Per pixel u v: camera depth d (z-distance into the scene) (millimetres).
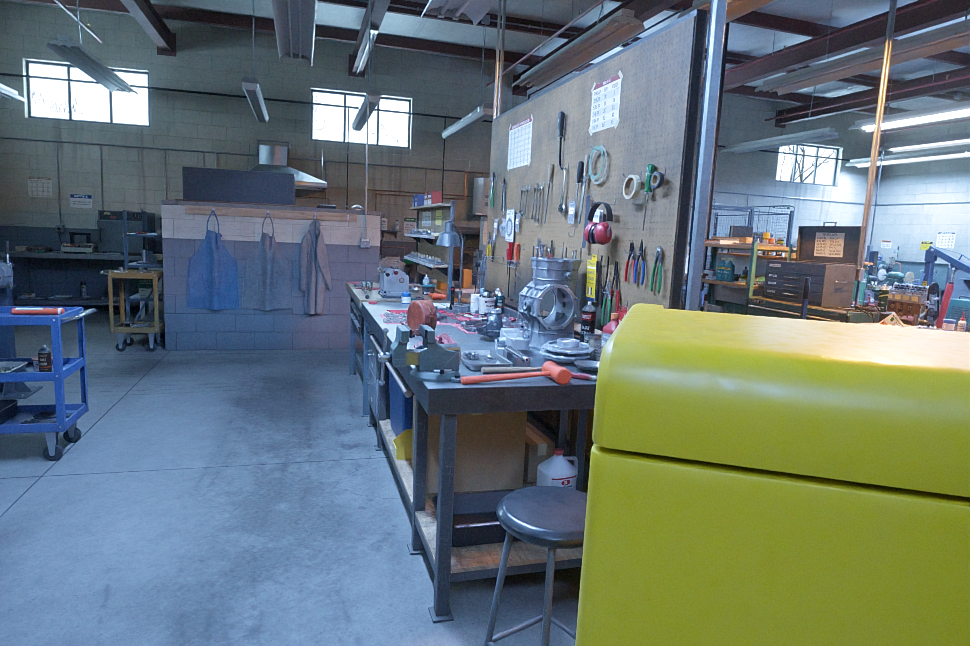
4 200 8648
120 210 9090
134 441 3933
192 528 2864
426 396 2127
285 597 2372
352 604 2350
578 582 2578
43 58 8518
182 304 6655
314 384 5571
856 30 7261
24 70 8513
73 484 3258
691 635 756
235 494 3247
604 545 774
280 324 6982
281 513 3061
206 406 4752
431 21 8300
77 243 8811
